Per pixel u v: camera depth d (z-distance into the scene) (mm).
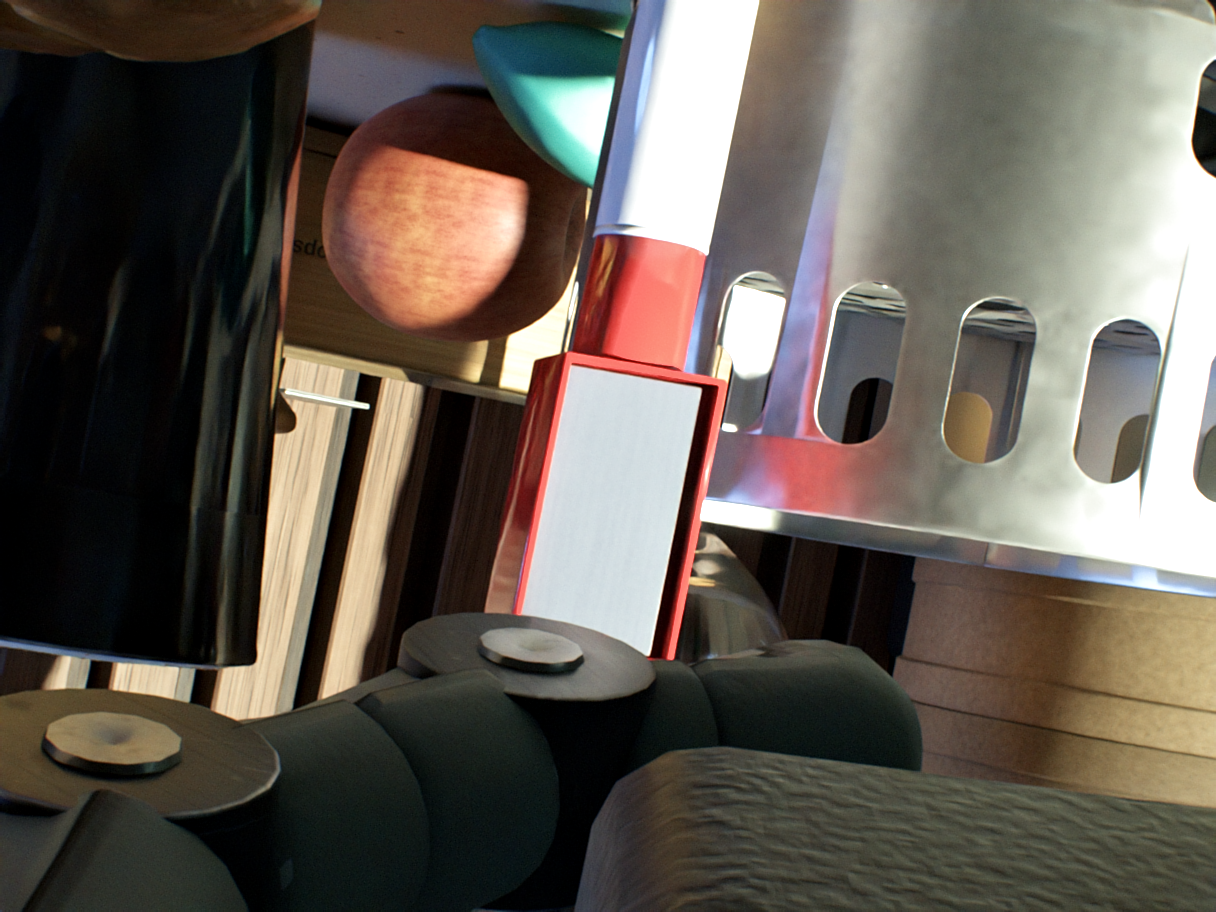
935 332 203
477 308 515
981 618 678
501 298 514
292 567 857
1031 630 658
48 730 98
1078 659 644
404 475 883
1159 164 203
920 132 205
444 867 108
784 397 207
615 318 191
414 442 884
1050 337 202
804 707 124
